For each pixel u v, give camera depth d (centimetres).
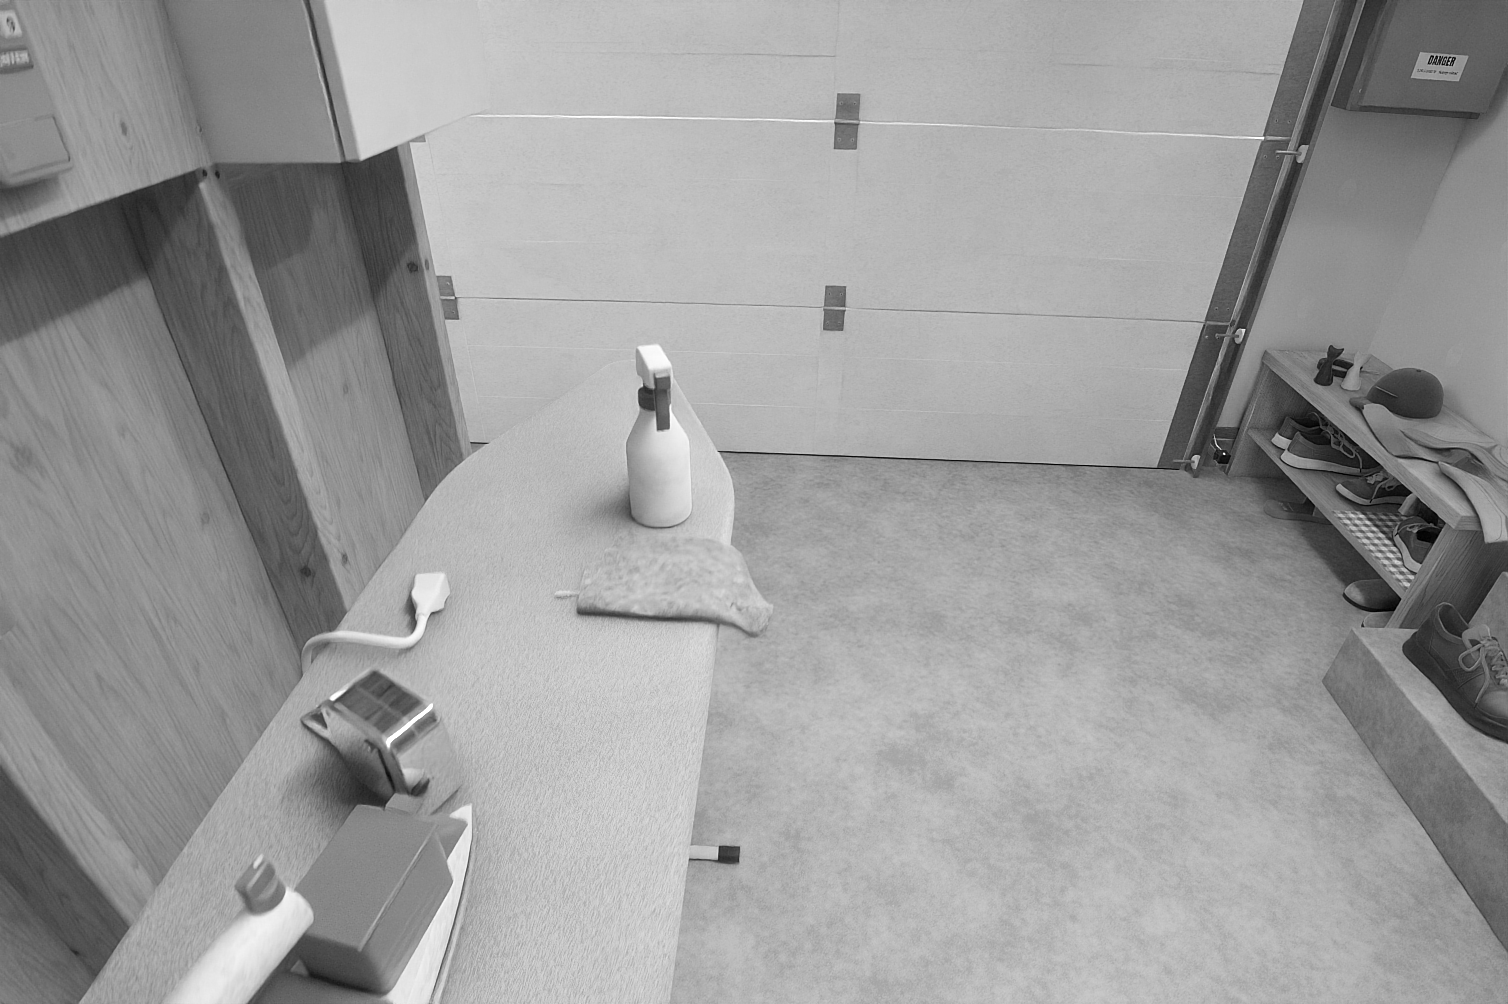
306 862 54.2
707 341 255.7
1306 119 209.9
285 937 37.0
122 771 74.6
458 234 240.3
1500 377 200.9
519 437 104.8
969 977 132.6
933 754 171.7
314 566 94.9
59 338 66.2
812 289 244.6
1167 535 240.9
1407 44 193.6
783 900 143.9
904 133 218.8
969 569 225.8
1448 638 162.1
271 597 97.1
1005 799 162.3
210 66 66.2
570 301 250.5
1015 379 257.6
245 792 58.8
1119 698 185.6
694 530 87.9
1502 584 169.4
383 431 123.3
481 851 55.3
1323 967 133.5
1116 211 227.1
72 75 55.2
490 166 228.9
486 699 67.0
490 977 48.2
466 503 91.7
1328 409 217.3
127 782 75.2
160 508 78.6
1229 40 201.6
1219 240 229.8
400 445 129.0
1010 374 256.7
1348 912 141.7
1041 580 222.1
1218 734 176.7
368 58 70.2
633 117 220.2
